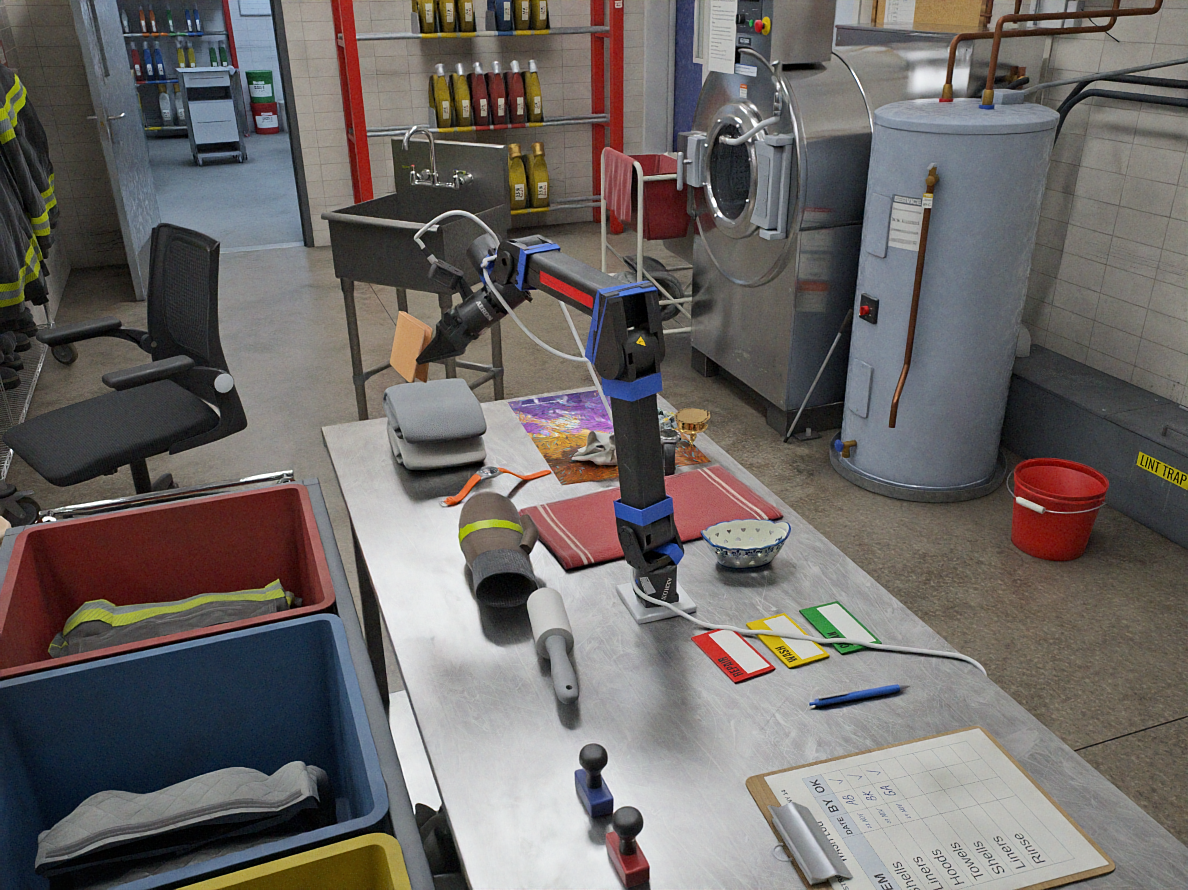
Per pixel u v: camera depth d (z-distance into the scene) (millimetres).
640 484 1419
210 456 4082
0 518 2061
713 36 4111
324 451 4111
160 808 1438
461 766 1205
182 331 3418
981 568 3258
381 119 6987
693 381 4756
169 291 3404
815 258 3884
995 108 3288
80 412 3267
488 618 1477
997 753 1209
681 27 7298
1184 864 1069
